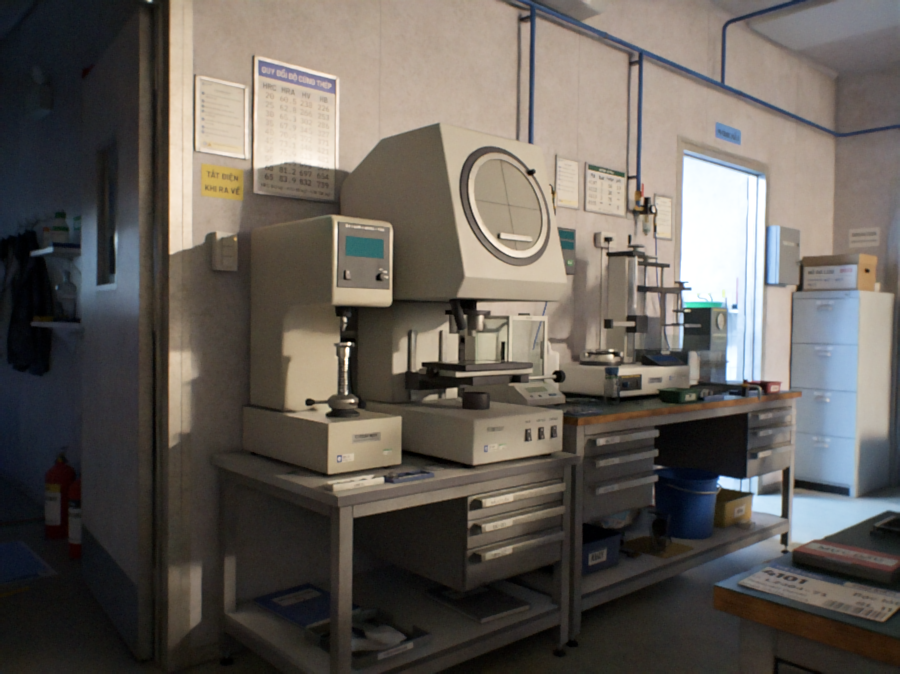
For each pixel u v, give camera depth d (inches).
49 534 145.94
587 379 122.14
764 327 191.09
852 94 212.34
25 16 177.95
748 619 32.36
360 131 107.91
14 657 95.22
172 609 91.70
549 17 133.88
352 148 107.10
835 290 194.93
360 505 75.69
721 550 125.74
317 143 103.04
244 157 95.87
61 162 157.43
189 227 91.65
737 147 179.48
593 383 121.26
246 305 97.05
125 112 97.84
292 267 87.66
